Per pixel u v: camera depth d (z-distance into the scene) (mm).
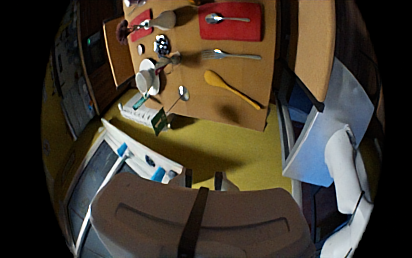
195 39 347
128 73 575
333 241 94
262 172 591
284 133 598
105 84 1249
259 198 95
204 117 515
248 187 547
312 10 142
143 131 923
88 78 902
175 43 377
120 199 64
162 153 746
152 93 540
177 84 476
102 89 1207
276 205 85
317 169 361
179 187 100
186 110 535
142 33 379
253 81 352
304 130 347
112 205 54
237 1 239
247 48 306
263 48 286
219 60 360
